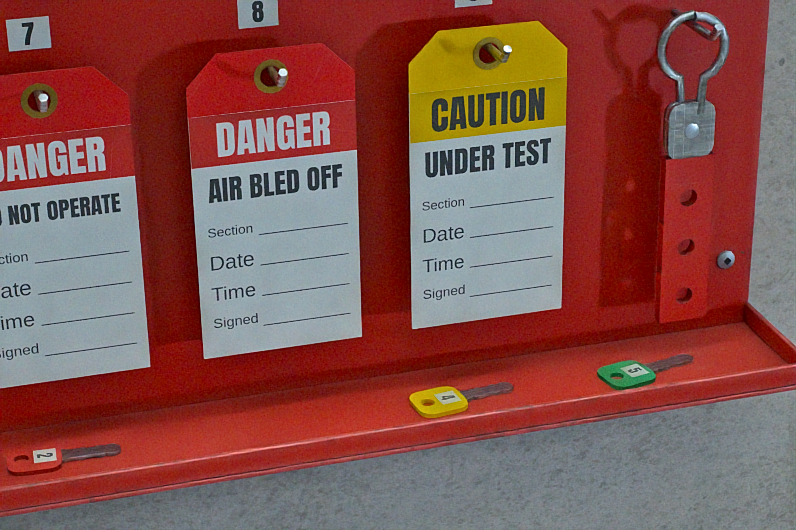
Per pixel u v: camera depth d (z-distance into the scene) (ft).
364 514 3.036
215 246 2.660
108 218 2.596
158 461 2.678
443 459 3.037
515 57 2.675
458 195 2.739
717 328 3.048
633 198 2.915
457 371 2.922
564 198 2.879
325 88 2.610
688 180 2.831
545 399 2.832
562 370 2.920
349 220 2.704
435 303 2.802
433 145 2.694
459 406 2.801
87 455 2.687
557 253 2.828
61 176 2.551
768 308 3.100
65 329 2.646
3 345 2.629
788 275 3.084
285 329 2.747
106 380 2.781
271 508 2.980
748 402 3.168
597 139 2.853
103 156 2.557
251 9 2.609
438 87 2.660
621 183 2.897
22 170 2.531
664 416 3.129
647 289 2.992
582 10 2.757
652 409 2.803
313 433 2.747
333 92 2.616
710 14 2.731
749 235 3.005
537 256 2.820
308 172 2.655
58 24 2.540
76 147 2.540
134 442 2.730
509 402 2.825
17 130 2.508
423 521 3.076
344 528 3.036
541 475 3.106
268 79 2.660
